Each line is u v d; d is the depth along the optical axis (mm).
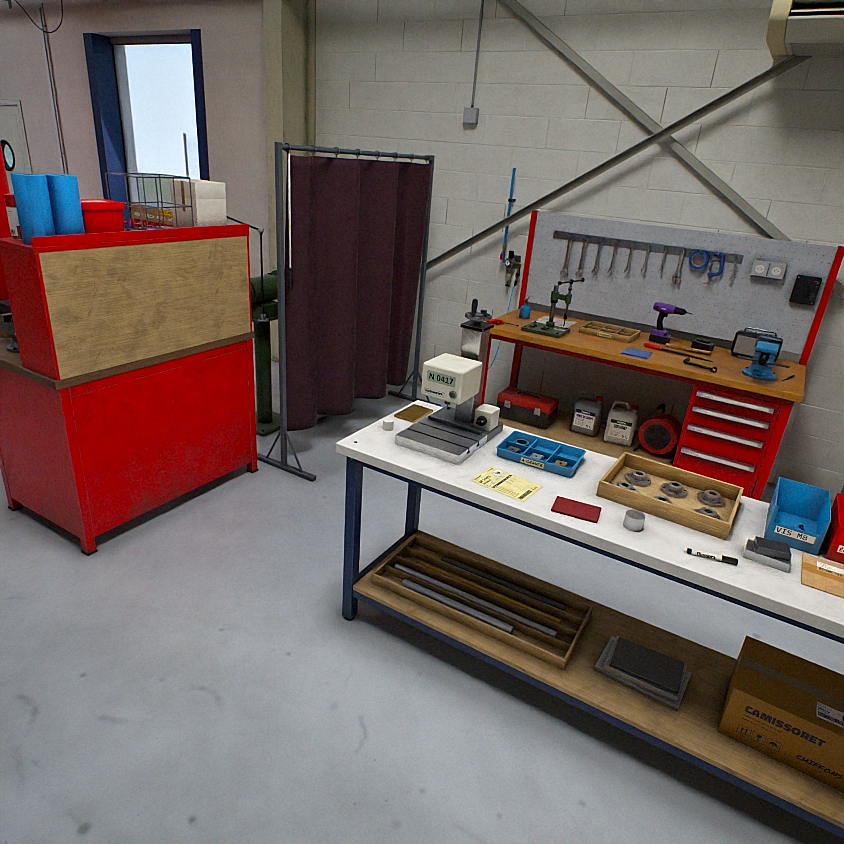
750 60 3573
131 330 2830
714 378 3368
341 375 4070
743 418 3363
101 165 6484
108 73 6206
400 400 5127
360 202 3943
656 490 2171
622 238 4043
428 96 4650
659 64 3813
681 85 3787
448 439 2349
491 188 4616
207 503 3457
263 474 3808
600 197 4234
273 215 5284
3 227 6037
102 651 2419
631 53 3873
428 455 2300
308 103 5205
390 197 3968
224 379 3405
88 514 2895
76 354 2636
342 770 2032
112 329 2748
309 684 2347
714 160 3820
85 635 2489
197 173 6105
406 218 4319
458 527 3425
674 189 3982
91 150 6500
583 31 3976
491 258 4789
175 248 2913
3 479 3194
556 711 2318
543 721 2272
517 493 2084
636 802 2007
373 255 4092
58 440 2756
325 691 2322
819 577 1762
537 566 3147
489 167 4576
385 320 4296
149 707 2199
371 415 4789
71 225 2509
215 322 3241
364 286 4174
